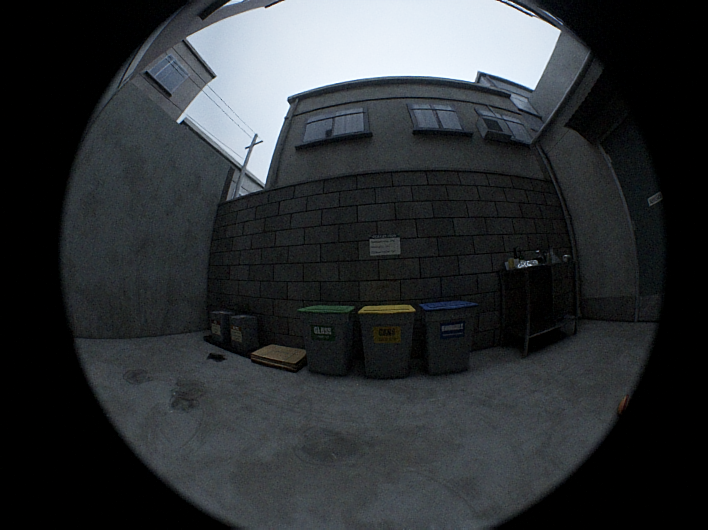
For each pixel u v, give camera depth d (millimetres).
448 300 1533
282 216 1971
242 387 809
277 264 1866
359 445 475
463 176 1734
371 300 1645
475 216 1634
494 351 1250
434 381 1006
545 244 1424
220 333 1468
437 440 447
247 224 2048
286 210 1977
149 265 1056
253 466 239
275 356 1302
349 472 313
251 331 1543
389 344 1183
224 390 702
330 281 1747
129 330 607
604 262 722
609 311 548
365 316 1237
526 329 977
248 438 390
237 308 1850
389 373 1149
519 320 1349
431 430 525
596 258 860
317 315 1287
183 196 1550
